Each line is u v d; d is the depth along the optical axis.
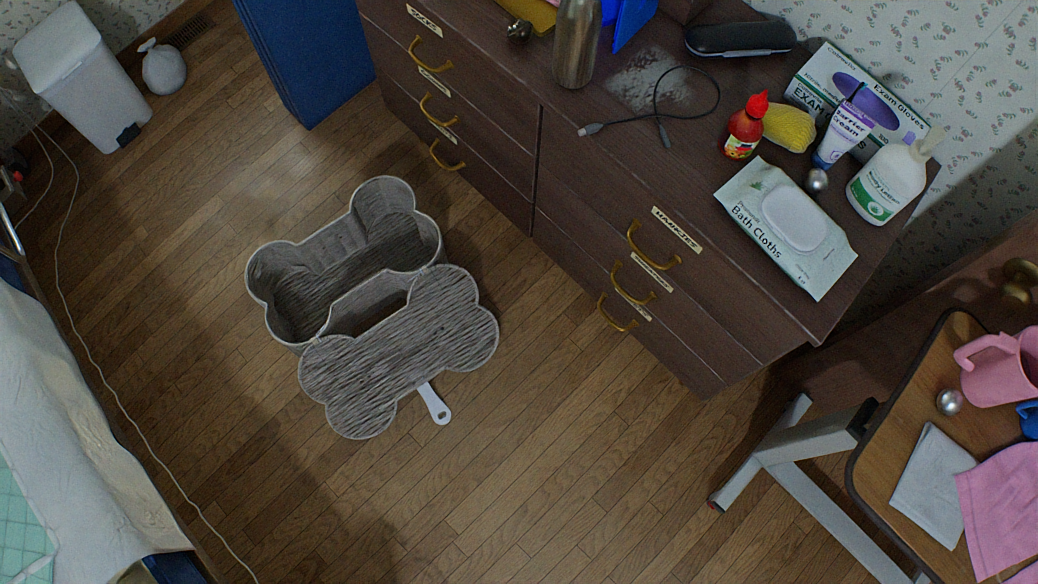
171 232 1.825
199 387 1.664
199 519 1.541
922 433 0.830
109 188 1.883
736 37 1.018
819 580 1.482
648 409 1.648
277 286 1.758
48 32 1.589
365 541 1.533
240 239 1.815
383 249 1.796
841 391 1.471
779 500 1.560
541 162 1.223
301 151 1.915
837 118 0.891
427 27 1.168
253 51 2.060
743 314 1.024
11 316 1.080
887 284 1.344
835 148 0.925
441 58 1.225
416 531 1.543
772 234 0.902
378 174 1.884
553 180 1.241
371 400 1.590
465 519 1.554
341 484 1.582
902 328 1.109
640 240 1.134
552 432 1.629
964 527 0.780
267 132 1.942
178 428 1.624
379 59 1.499
